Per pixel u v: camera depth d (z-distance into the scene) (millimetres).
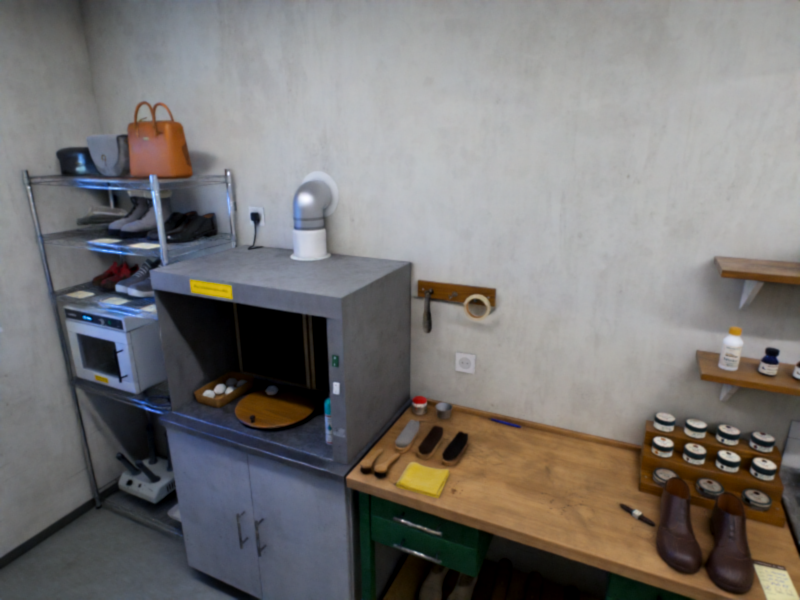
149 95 2429
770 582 1313
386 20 1842
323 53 1984
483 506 1591
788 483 1676
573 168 1709
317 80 2027
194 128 2366
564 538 1462
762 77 1430
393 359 2032
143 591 2342
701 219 1589
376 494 1694
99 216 2464
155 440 3198
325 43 1969
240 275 1872
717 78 1475
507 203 1836
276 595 2126
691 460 1641
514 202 1824
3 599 2305
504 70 1717
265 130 2199
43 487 2607
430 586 2096
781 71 1409
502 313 1961
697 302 1659
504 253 1892
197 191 2467
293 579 2046
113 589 2353
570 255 1791
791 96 1415
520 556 2240
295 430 2005
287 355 2328
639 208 1656
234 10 2102
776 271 1410
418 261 2055
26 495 2535
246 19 2089
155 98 2418
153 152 2134
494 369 2042
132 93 2473
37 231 2390
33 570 2460
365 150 2021
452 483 1698
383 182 2026
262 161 2251
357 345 1739
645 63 1540
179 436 2111
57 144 2454
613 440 1899
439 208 1954
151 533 2687
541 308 1889
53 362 2571
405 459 1827
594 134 1653
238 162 2310
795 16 1366
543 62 1659
